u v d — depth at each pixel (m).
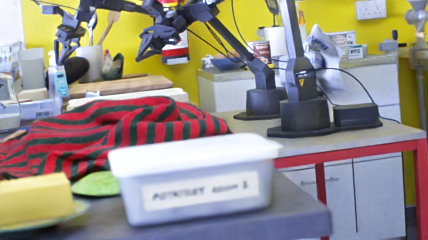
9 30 6.010
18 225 0.819
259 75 2.353
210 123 1.182
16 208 0.789
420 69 3.438
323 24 3.640
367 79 3.133
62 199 0.803
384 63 3.148
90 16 2.160
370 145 1.772
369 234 3.213
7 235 0.790
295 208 0.808
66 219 0.778
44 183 0.805
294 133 1.896
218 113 2.548
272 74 2.315
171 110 1.182
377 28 3.685
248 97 2.342
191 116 1.223
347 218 3.188
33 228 0.763
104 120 1.238
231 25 3.571
